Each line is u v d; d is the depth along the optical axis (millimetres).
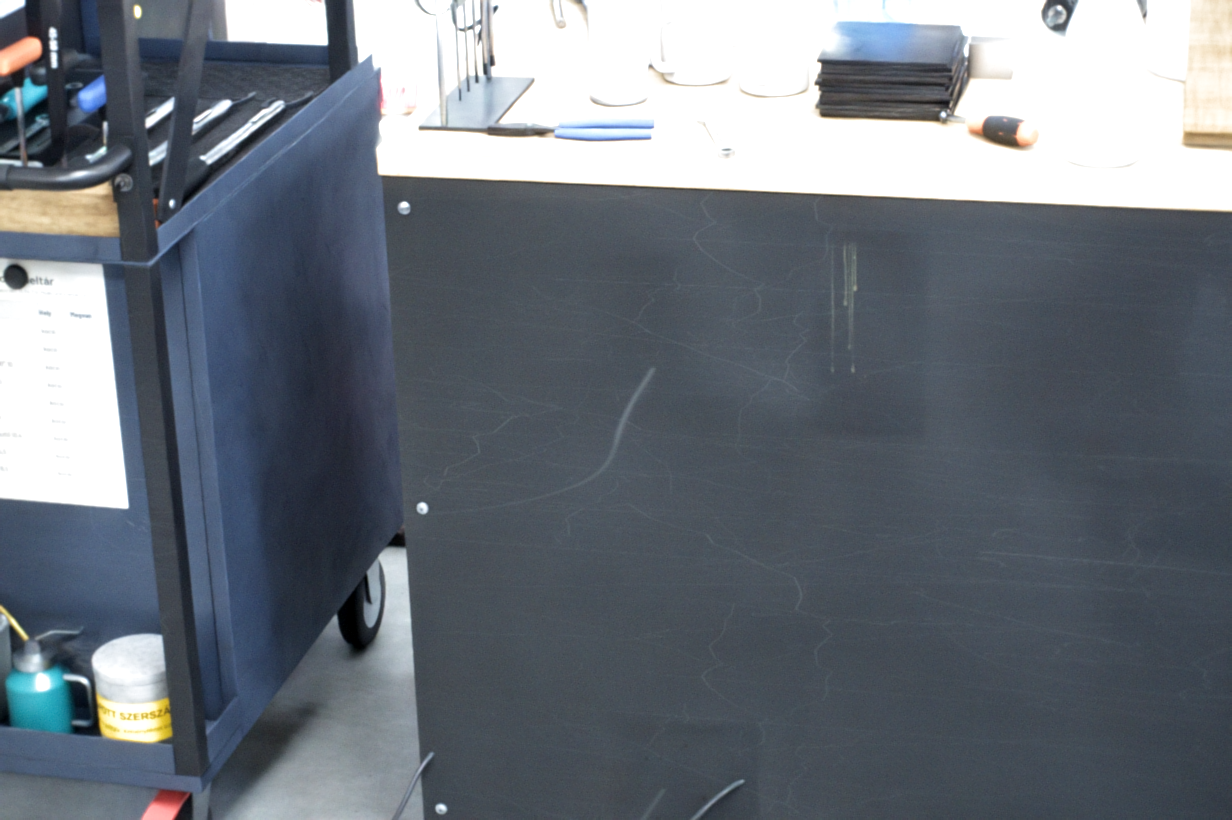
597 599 3040
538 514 3015
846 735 3039
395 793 3422
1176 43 3024
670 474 2962
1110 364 2805
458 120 2956
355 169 3487
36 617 3242
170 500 2981
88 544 3184
